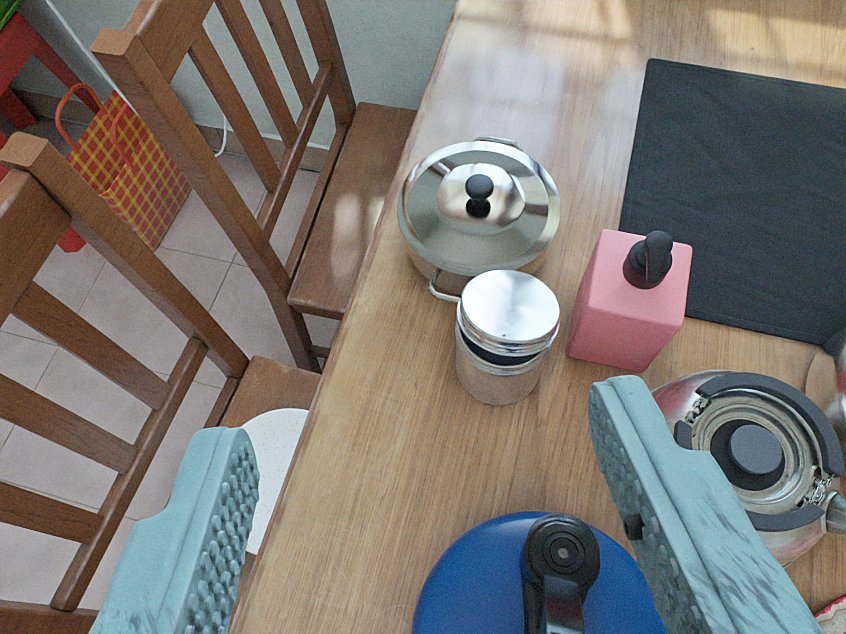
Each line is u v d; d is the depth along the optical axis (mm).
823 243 689
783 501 500
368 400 637
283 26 924
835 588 548
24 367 1492
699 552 99
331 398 639
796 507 498
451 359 652
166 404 830
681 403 543
